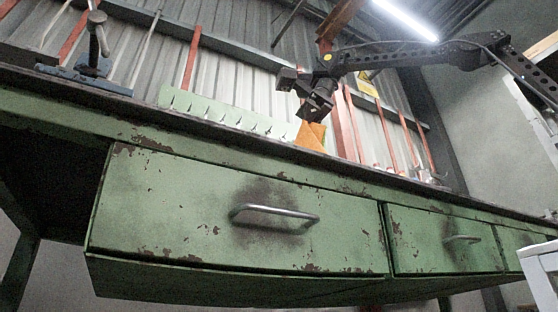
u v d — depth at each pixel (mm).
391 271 516
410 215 596
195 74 1756
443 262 579
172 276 394
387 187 602
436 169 2586
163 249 334
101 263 332
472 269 622
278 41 2198
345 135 1839
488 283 905
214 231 377
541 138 1381
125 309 913
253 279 415
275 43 2213
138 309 934
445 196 685
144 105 381
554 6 1962
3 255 802
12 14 1317
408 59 788
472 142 2400
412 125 2698
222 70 1868
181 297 642
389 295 818
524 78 629
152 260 396
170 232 348
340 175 548
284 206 452
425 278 551
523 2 2176
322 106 797
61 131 349
